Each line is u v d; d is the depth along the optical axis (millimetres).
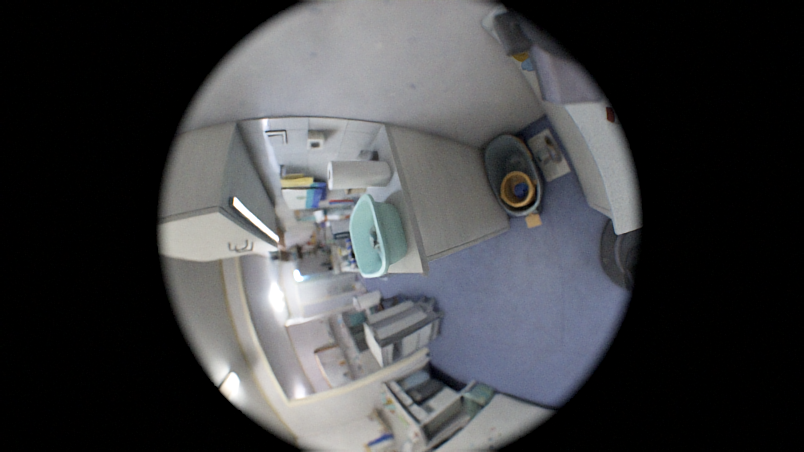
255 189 570
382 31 235
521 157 858
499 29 52
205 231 307
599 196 214
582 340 497
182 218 193
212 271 994
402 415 1151
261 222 636
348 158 771
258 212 602
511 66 345
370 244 807
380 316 1581
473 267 1349
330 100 419
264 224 684
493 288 1178
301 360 2935
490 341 1191
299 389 2005
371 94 445
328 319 3639
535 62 64
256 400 727
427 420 925
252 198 528
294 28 156
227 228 362
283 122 417
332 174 492
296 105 384
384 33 242
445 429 967
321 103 417
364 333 3094
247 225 456
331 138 593
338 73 332
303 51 226
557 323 690
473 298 1368
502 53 298
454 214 657
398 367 1839
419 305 1884
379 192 713
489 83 441
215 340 678
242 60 158
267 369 1077
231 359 767
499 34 59
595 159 153
